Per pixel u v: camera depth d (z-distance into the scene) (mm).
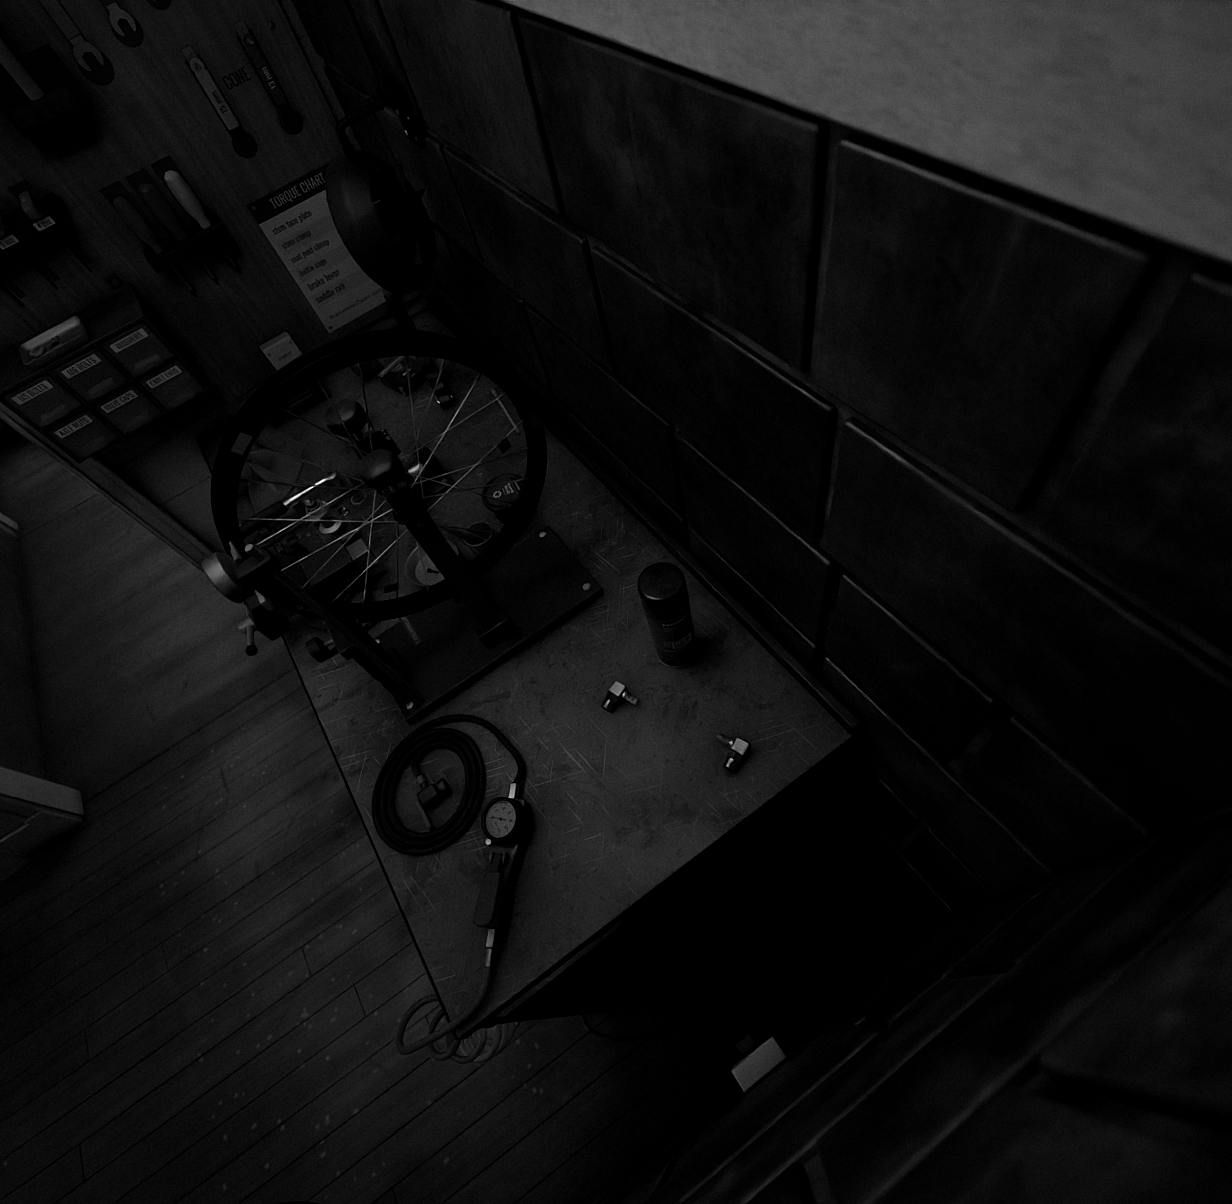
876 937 1559
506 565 1153
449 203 1080
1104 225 306
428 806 962
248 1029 1736
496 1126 1519
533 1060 1571
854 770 1039
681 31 437
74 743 2344
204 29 1114
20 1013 1881
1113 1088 237
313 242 1412
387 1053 1641
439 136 965
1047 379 366
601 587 1092
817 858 1672
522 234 893
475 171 904
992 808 740
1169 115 253
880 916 1482
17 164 1100
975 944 681
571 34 550
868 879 1412
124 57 1086
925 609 602
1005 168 315
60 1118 1718
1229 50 230
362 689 1104
